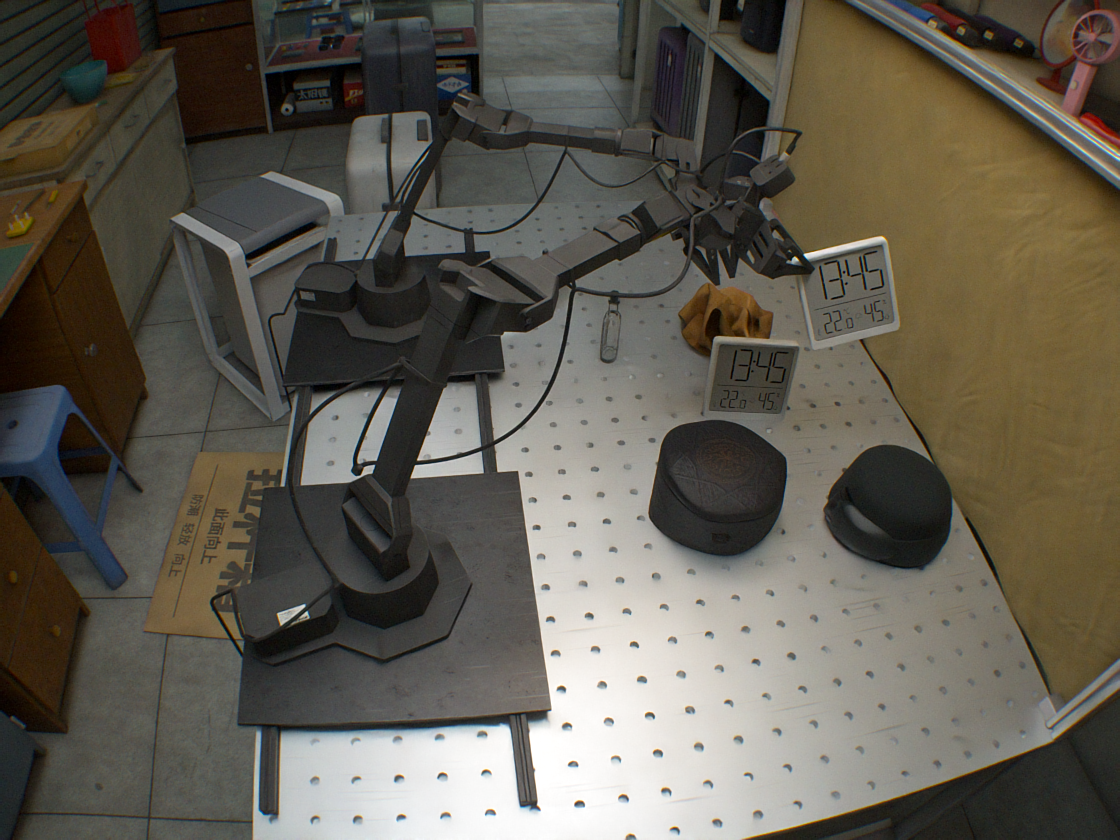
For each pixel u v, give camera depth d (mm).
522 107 4048
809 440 1216
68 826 1261
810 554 1048
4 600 1248
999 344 988
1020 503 963
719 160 2945
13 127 1907
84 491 1959
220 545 1857
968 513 1095
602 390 1287
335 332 1339
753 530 1010
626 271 1556
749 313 1354
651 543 1059
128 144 2286
